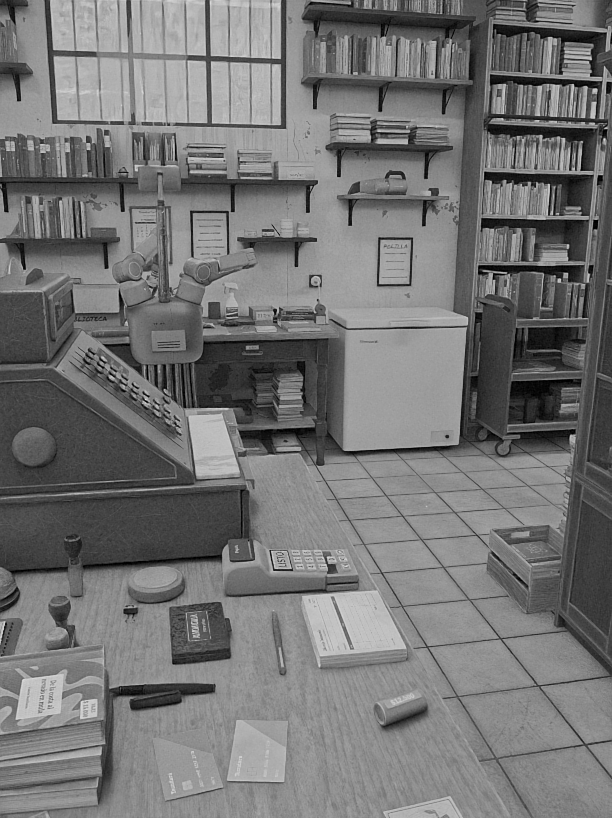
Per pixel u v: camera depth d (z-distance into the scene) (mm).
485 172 4658
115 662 883
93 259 4555
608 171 2249
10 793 648
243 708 802
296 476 1521
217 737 757
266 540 1221
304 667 877
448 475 4269
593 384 2387
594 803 1865
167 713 793
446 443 4679
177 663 879
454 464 4458
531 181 4955
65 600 885
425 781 698
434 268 4992
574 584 2566
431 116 4718
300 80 4508
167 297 3582
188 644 894
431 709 802
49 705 681
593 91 4582
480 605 2841
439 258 4980
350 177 4723
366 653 878
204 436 1317
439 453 4663
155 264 4099
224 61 4453
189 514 1113
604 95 4575
